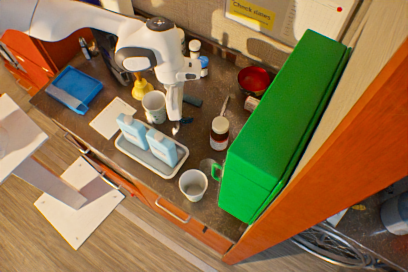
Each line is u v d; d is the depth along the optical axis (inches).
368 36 12.61
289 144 15.25
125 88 42.95
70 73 43.83
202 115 40.61
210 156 37.80
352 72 11.82
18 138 40.55
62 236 67.13
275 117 16.02
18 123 41.74
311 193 11.58
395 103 5.79
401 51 4.93
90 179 73.40
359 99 6.56
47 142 78.98
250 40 39.68
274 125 15.79
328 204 11.46
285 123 15.84
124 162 37.54
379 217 30.97
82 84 42.76
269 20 34.35
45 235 67.17
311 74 17.40
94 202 70.62
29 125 41.54
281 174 14.53
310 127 15.71
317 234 66.80
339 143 8.02
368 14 21.17
